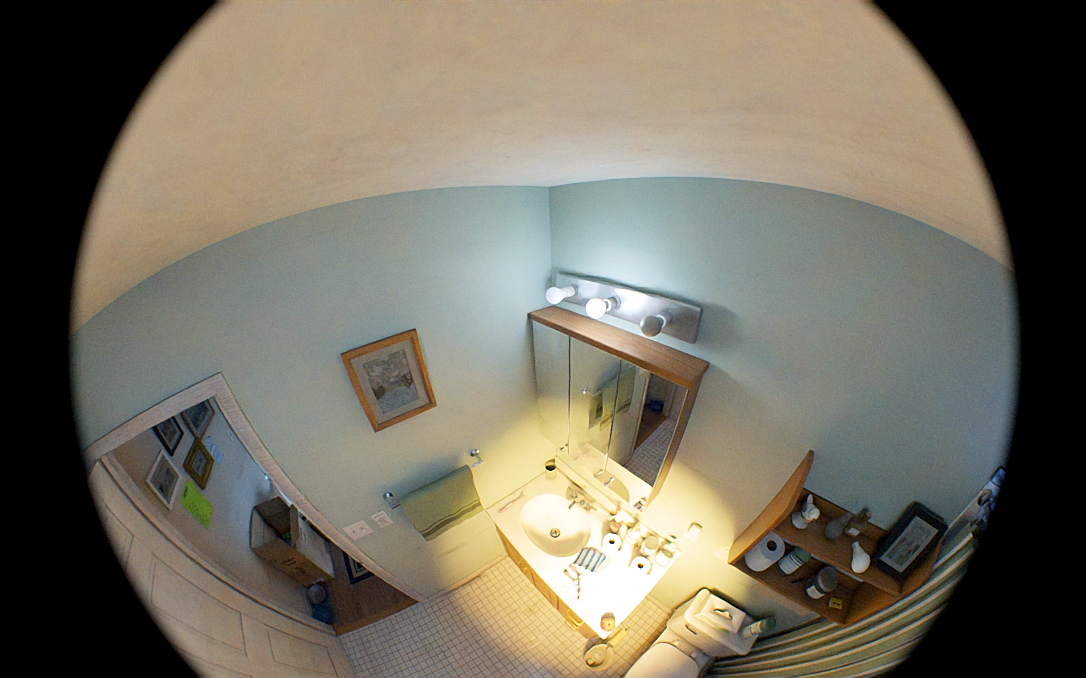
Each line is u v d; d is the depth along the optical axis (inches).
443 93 6.38
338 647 31.14
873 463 13.05
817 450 18.85
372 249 26.30
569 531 54.20
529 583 62.12
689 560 38.57
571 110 9.00
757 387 23.98
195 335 13.73
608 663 34.83
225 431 45.97
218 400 16.93
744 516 27.88
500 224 35.95
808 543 15.55
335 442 29.50
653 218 27.79
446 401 40.05
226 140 3.06
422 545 46.12
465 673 35.72
